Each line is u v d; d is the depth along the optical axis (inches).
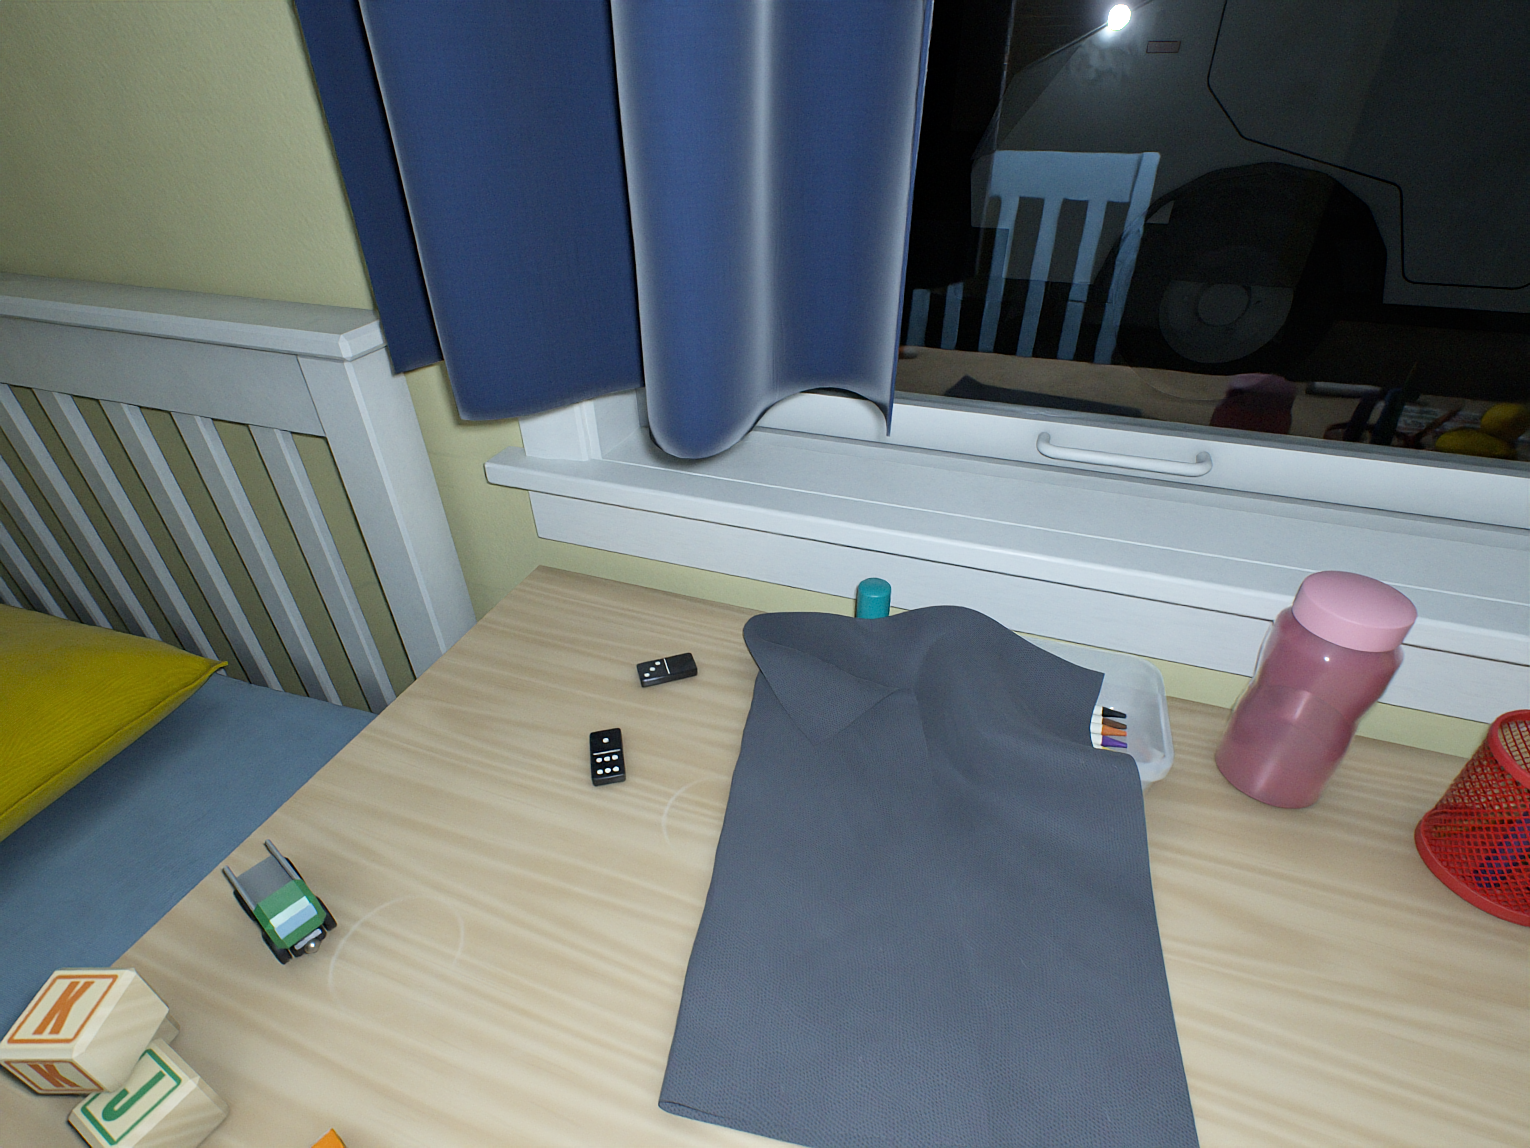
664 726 23.35
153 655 32.78
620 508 28.17
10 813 27.89
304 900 16.94
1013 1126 14.58
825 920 18.01
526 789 21.47
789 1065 15.48
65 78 26.87
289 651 38.91
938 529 23.41
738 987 16.71
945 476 26.22
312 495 31.99
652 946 17.67
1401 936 17.53
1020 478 25.87
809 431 28.10
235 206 27.36
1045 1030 15.97
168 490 34.89
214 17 23.65
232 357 28.18
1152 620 23.24
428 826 20.51
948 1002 16.43
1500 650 19.15
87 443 35.24
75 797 31.55
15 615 33.93
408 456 28.77
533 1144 14.53
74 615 50.37
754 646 24.67
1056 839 19.70
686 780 21.62
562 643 26.68
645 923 18.13
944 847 19.57
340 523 35.25
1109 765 19.28
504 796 21.28
